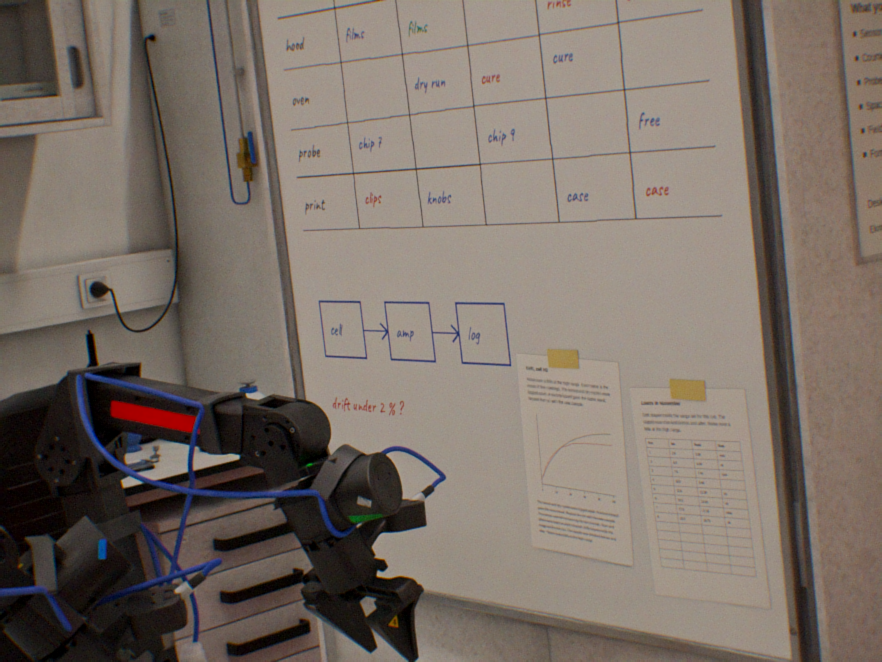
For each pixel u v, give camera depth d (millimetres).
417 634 2222
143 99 4609
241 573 3969
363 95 2109
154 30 4554
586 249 1884
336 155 2164
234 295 4480
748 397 1755
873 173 1765
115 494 1963
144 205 4617
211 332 4581
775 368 1723
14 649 3302
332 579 1856
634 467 1882
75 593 1588
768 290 1715
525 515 2018
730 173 1727
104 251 4546
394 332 2136
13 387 4396
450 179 2021
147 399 1891
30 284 4336
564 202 1896
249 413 1841
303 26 2171
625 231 1839
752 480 1767
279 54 2214
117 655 1616
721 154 1732
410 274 2098
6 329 4301
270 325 4389
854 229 1750
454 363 2066
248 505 3977
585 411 1922
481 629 2131
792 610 1753
